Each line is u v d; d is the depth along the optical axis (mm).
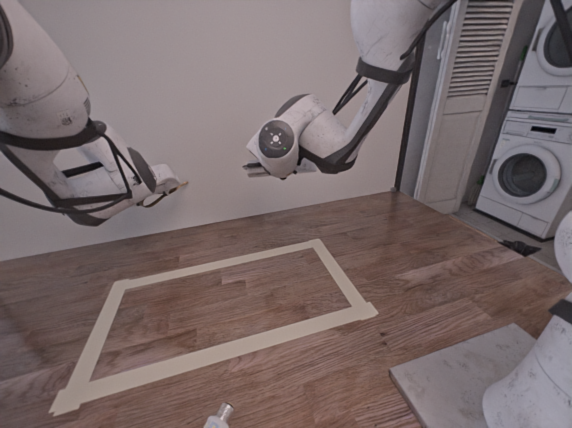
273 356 487
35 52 273
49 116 315
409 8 317
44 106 304
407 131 1033
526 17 1914
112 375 471
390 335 513
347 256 750
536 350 305
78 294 669
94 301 643
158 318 584
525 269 661
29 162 361
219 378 456
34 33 272
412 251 755
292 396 423
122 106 736
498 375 418
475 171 2498
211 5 692
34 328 578
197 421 399
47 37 291
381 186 1142
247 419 397
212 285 672
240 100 818
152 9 661
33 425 406
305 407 408
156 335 543
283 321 558
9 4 250
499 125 2211
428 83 2021
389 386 428
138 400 431
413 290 617
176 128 802
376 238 826
